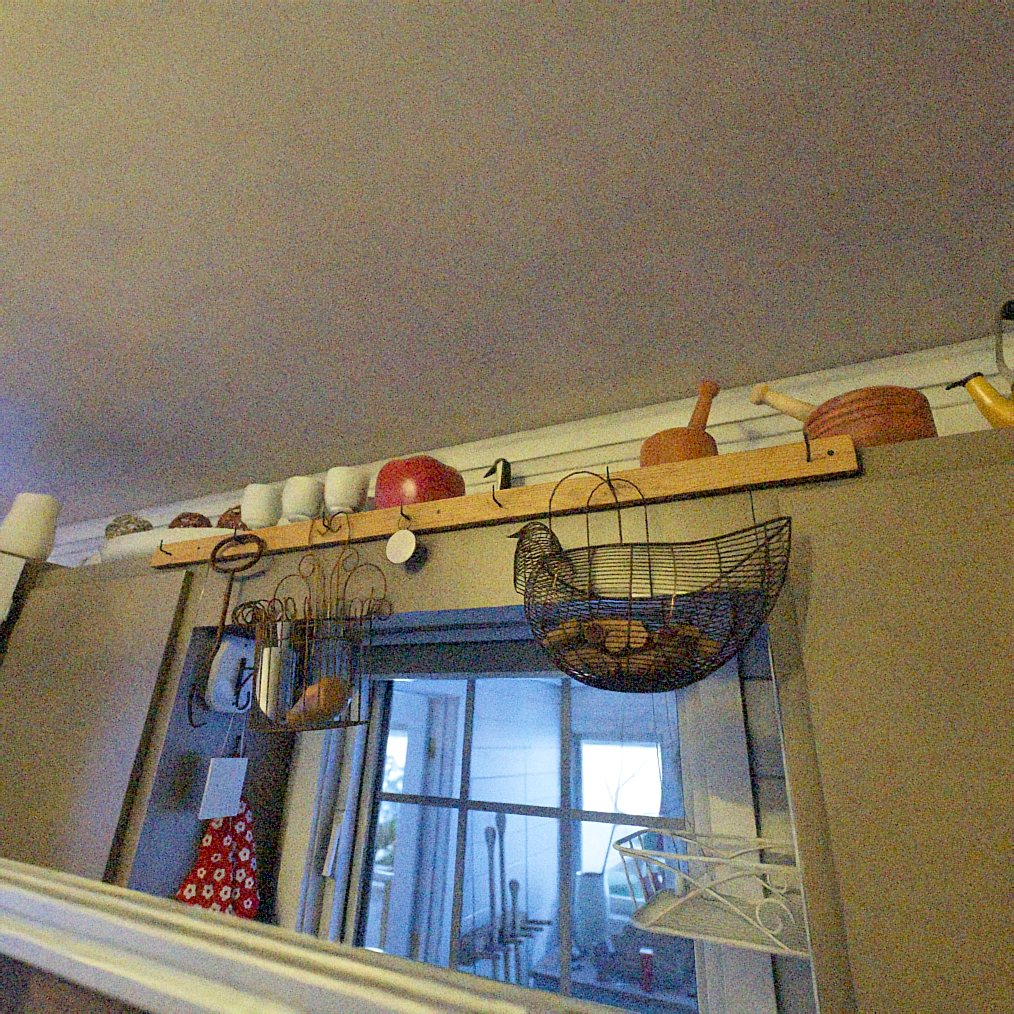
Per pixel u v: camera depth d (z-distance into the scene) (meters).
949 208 0.699
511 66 0.570
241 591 1.028
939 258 0.769
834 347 0.946
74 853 0.941
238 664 1.099
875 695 0.555
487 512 0.836
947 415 0.910
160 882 0.937
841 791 0.539
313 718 0.807
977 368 0.907
